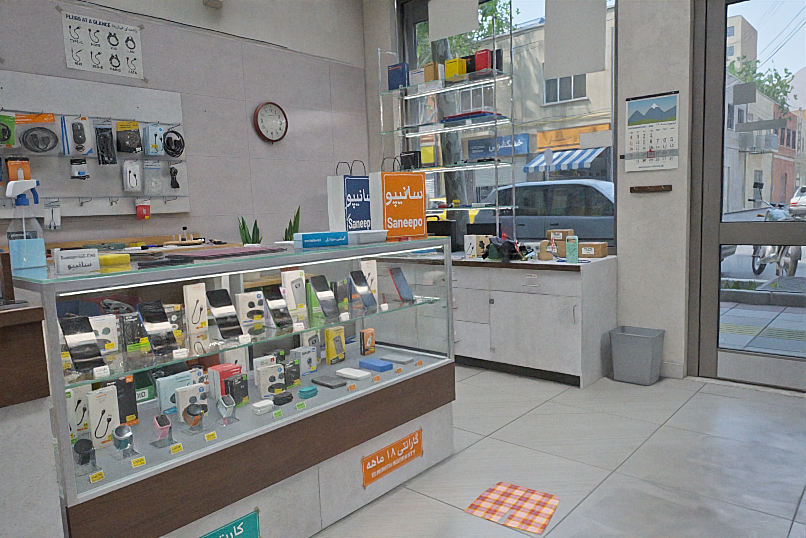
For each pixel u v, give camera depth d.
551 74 3.833
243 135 3.970
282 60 4.183
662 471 2.273
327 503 1.956
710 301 3.333
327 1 4.476
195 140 3.707
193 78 3.677
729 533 1.839
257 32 4.018
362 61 4.788
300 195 4.365
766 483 2.147
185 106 3.645
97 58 3.239
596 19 3.597
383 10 4.604
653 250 3.436
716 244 3.279
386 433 2.165
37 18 3.013
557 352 3.356
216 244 3.379
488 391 3.323
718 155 3.221
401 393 2.189
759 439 2.534
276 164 4.187
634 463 2.351
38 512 1.259
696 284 3.366
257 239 3.925
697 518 1.932
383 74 4.681
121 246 3.259
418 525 1.955
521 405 3.072
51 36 3.066
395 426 2.172
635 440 2.573
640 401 3.064
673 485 2.160
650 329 3.438
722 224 3.247
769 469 2.254
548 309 3.363
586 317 3.286
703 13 3.183
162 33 3.513
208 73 3.752
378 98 4.746
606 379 3.460
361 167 4.832
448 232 4.343
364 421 2.044
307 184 4.410
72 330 1.480
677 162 3.289
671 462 2.347
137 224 3.454
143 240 3.469
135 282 1.435
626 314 3.588
